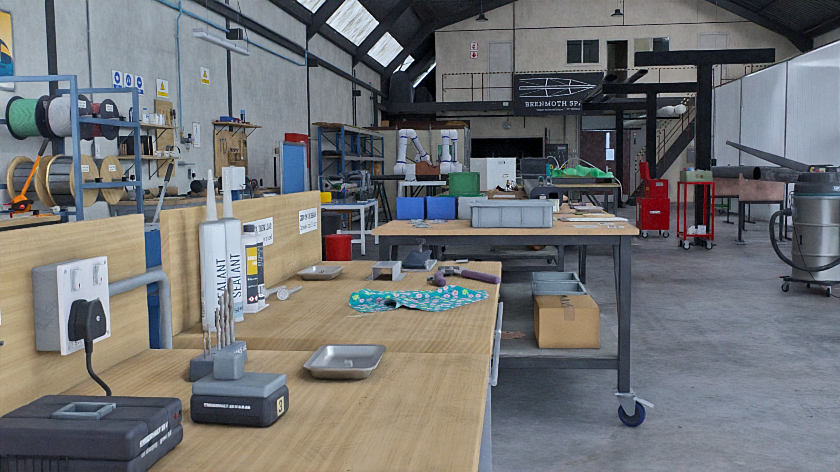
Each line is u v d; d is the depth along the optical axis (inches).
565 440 139.94
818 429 144.00
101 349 49.84
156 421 33.68
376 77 921.07
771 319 244.29
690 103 907.89
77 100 229.94
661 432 143.45
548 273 212.77
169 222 59.71
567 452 134.12
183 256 62.22
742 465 127.42
